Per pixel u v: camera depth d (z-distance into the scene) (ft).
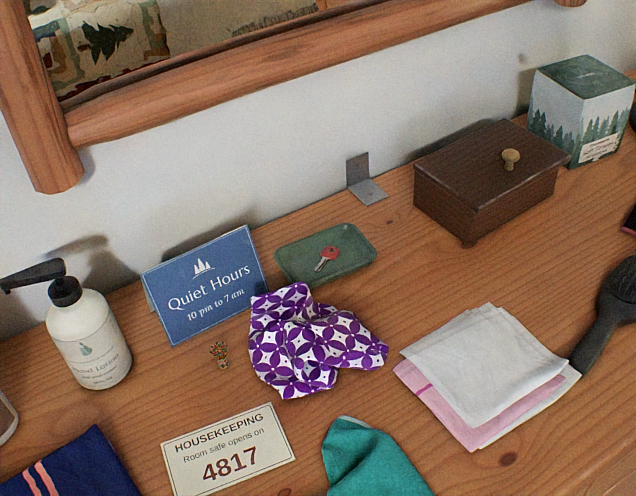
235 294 2.514
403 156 3.272
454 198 2.663
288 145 2.822
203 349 2.425
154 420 2.202
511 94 3.443
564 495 1.914
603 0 3.388
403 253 2.738
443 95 3.161
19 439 2.169
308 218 2.952
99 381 2.259
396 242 2.792
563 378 2.143
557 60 3.483
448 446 2.055
